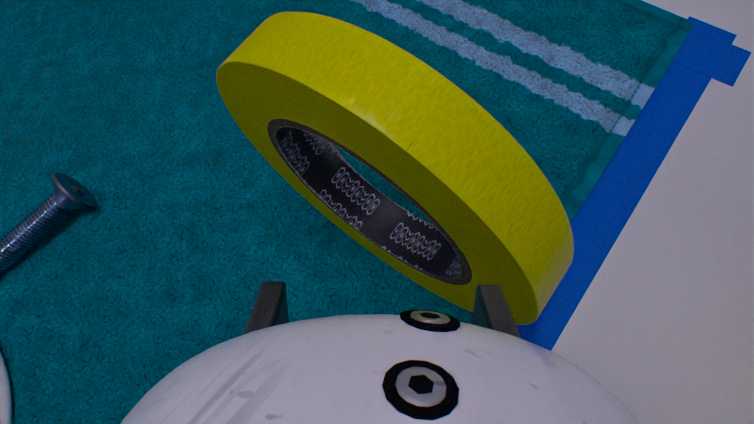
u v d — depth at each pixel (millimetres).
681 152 223
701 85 235
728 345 190
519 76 243
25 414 204
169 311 215
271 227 225
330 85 100
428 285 191
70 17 291
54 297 223
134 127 255
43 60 280
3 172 253
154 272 222
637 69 237
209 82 261
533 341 198
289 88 110
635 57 240
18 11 298
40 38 287
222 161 242
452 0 266
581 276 206
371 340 53
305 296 211
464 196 98
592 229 213
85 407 202
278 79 110
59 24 290
